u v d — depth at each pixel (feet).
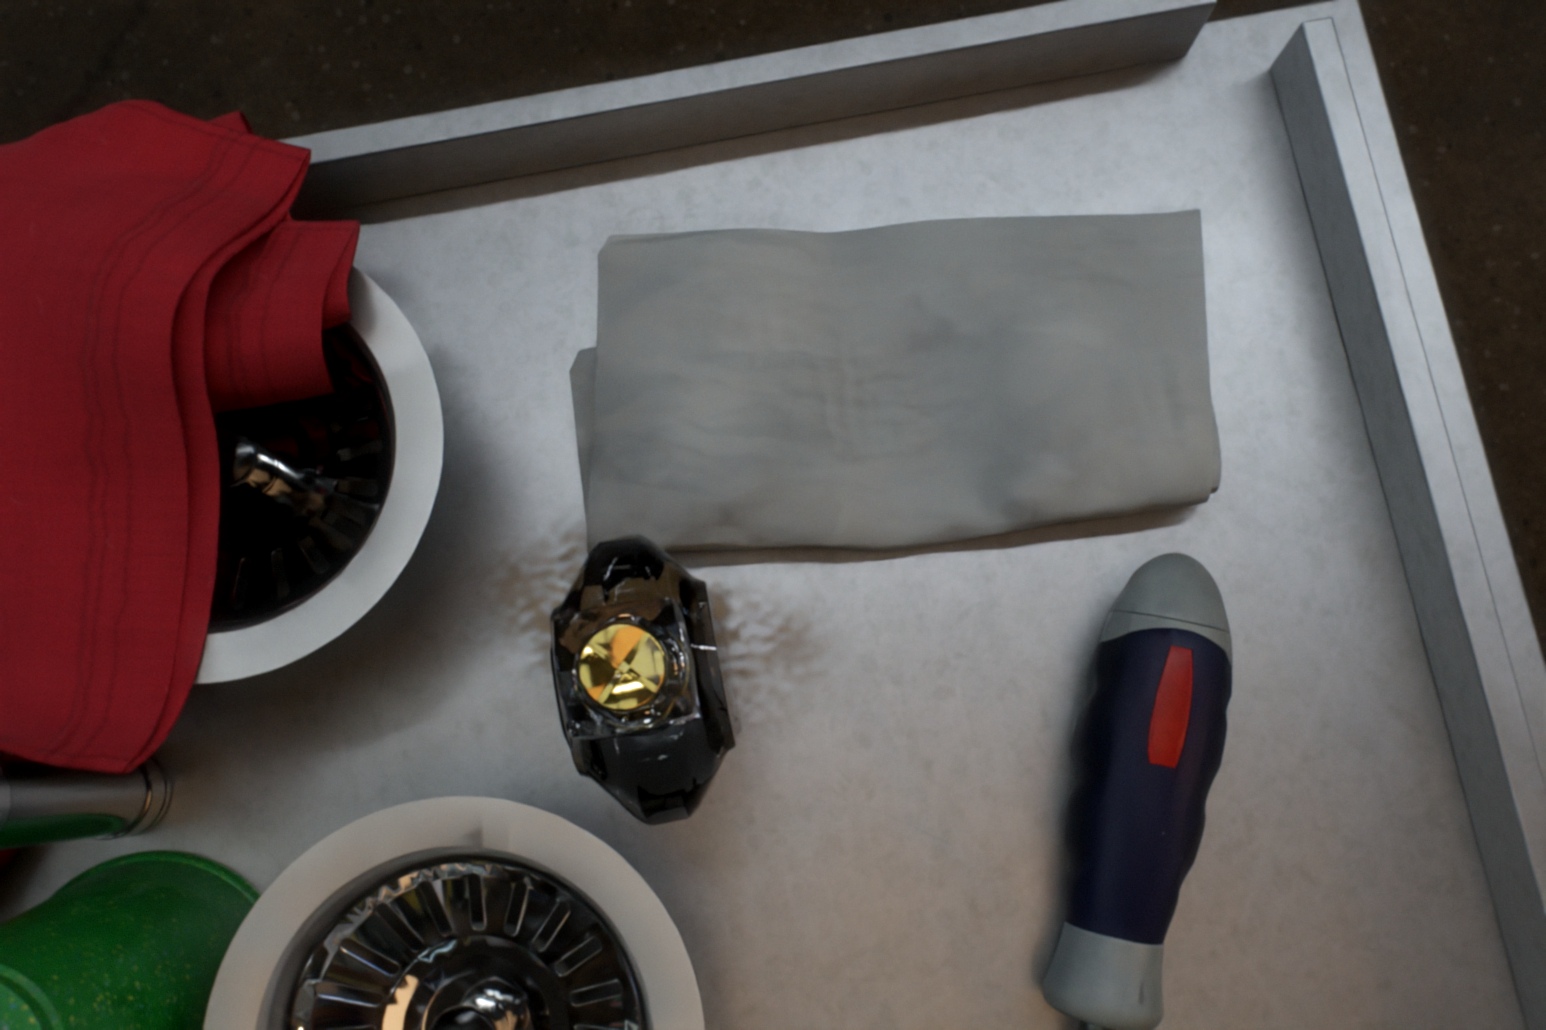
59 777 1.215
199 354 1.196
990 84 1.523
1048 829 1.411
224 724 1.429
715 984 1.386
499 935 1.261
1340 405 1.483
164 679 1.202
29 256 1.214
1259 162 1.529
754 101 1.456
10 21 3.537
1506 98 3.498
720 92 1.423
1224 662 1.321
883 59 1.426
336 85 3.507
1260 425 1.480
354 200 1.506
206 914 1.313
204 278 1.193
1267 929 1.394
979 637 1.443
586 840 1.193
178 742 1.426
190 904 1.309
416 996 1.258
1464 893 1.400
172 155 1.285
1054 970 1.327
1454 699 1.397
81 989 1.105
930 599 1.449
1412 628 1.444
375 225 1.518
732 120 1.490
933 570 1.454
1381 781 1.418
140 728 1.180
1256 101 1.540
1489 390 3.373
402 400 1.258
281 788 1.418
